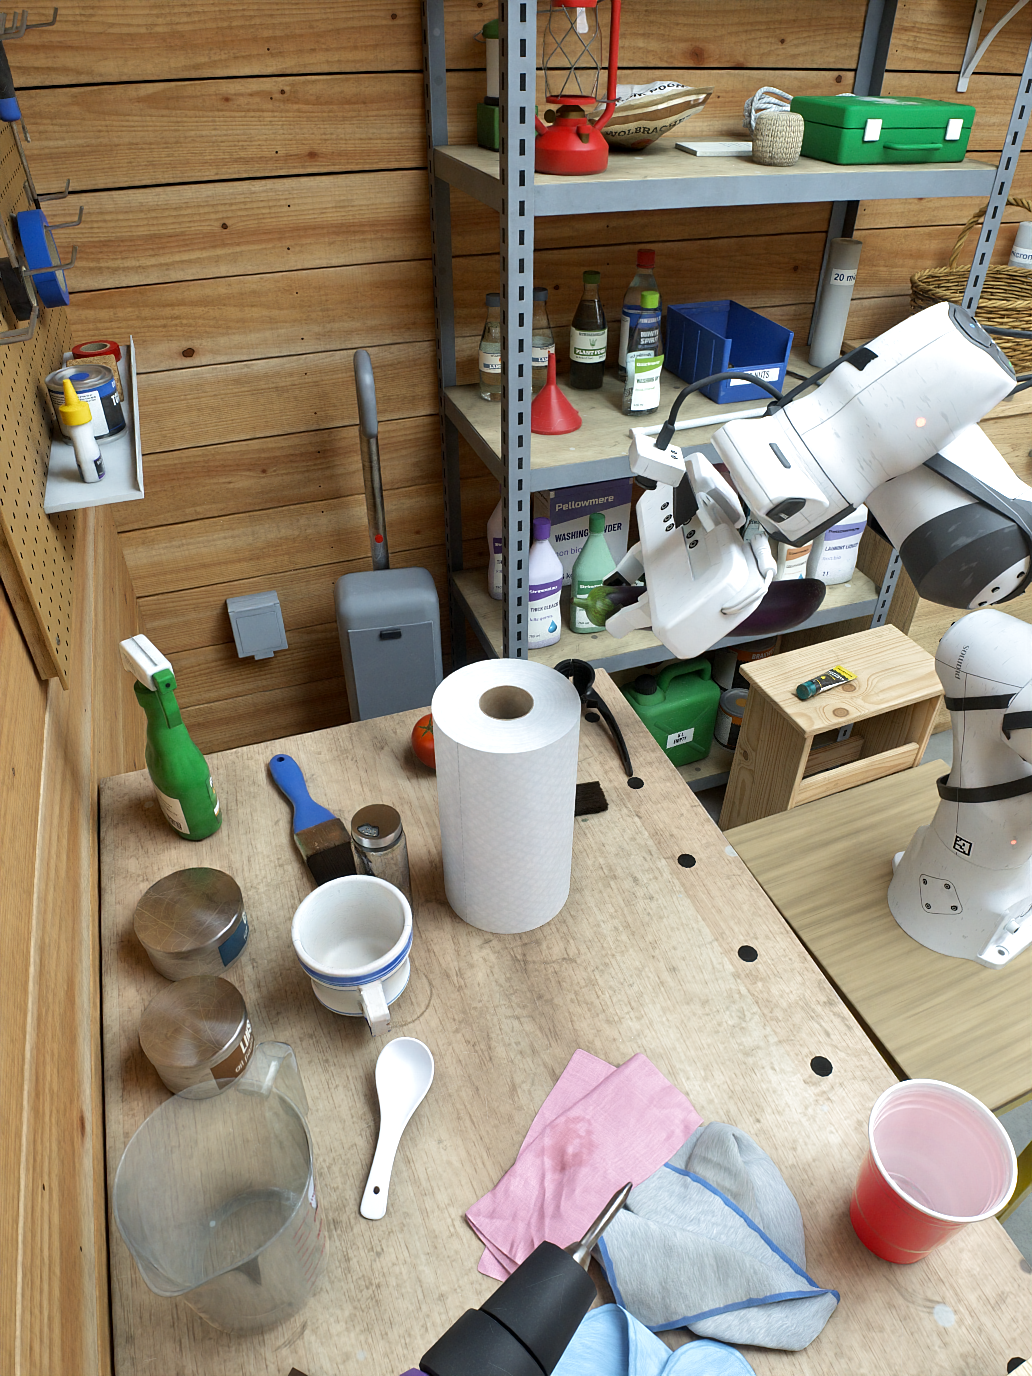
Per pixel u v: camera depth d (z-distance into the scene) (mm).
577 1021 777
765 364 1699
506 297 1304
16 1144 517
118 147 1363
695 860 920
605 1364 574
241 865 909
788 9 1577
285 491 1799
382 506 1726
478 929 851
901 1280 615
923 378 559
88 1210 620
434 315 1693
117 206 1409
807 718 1718
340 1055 749
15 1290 461
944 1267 621
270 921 855
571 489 1854
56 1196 564
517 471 1473
